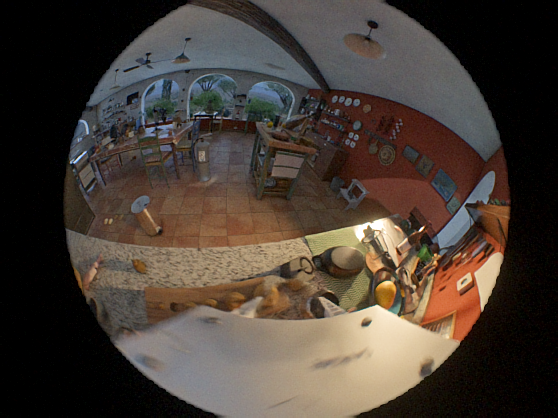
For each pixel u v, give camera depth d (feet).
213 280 0.778
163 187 4.461
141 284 0.412
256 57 4.802
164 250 0.742
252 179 7.059
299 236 5.137
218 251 0.974
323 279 1.061
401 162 4.890
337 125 8.517
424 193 3.802
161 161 3.577
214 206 4.882
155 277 0.540
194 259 0.831
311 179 9.202
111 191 2.370
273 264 1.058
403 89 2.458
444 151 2.371
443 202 2.784
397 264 1.275
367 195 7.248
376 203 6.640
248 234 4.504
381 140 5.776
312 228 5.675
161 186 4.444
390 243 1.583
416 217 2.725
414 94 2.144
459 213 1.868
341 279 1.092
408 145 4.249
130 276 0.374
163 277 0.585
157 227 2.929
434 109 1.767
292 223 5.553
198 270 0.782
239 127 13.279
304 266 0.894
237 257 1.000
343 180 9.124
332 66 4.086
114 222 1.888
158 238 2.900
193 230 3.775
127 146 2.278
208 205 4.806
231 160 8.001
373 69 2.532
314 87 10.363
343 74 4.567
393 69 1.694
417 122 3.353
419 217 2.918
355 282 1.089
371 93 5.228
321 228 5.837
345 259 1.114
